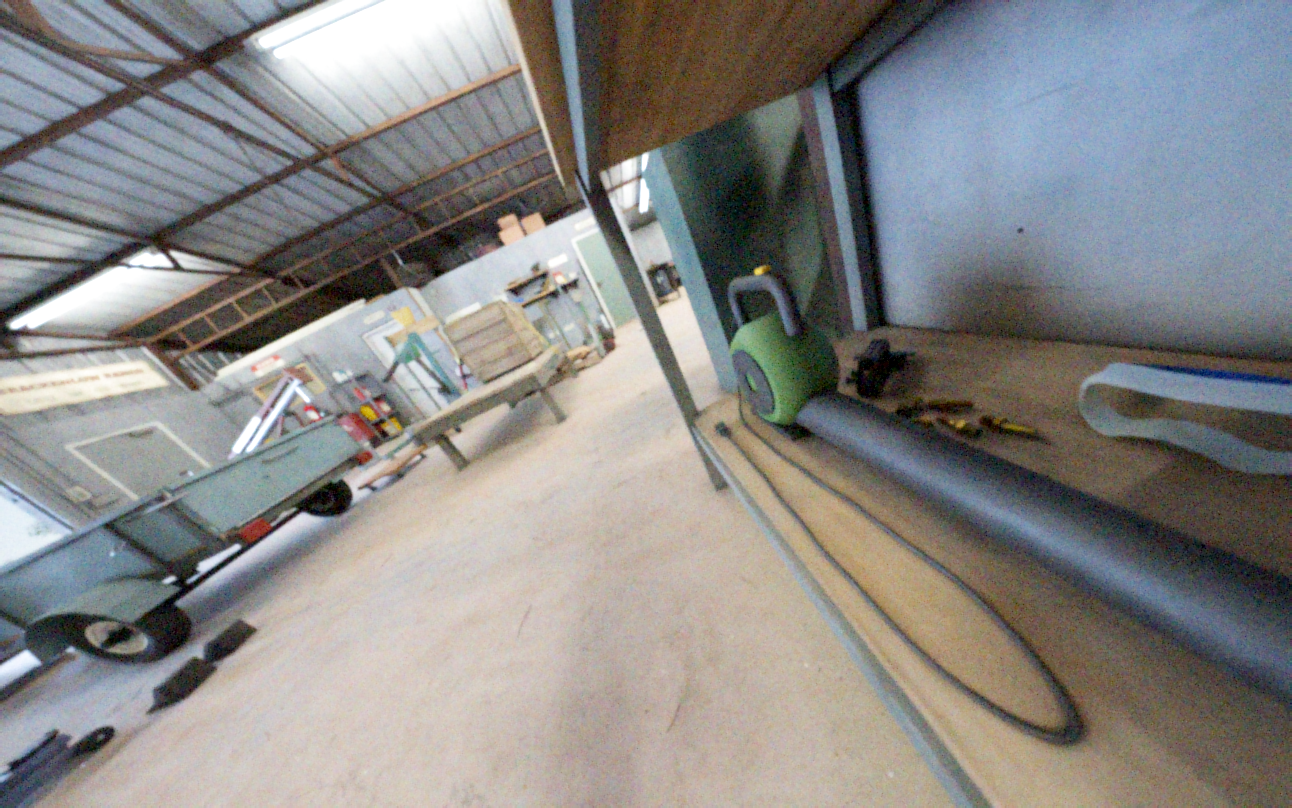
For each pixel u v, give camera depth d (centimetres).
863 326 77.8
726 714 41.4
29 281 318.6
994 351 49.6
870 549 30.9
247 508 141.3
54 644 116.0
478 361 243.1
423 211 518.7
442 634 76.6
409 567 114.2
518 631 68.4
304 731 65.3
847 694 38.1
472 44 324.3
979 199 47.9
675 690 46.5
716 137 87.2
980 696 18.9
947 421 39.3
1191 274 32.0
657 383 191.9
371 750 55.8
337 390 509.9
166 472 424.2
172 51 226.9
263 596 146.4
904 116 52.2
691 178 89.5
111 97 230.2
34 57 195.8
